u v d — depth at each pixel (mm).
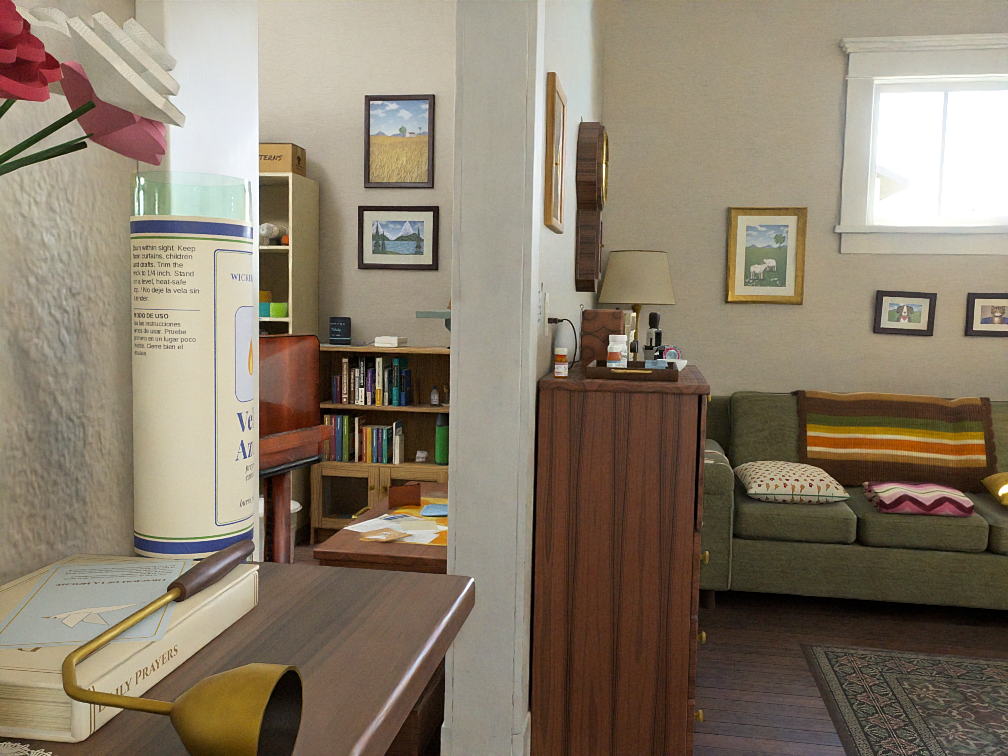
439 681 2441
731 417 4258
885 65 4257
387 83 4667
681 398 2132
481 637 2100
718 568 3715
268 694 268
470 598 484
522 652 2093
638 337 4560
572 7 2894
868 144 4297
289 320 4450
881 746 2611
